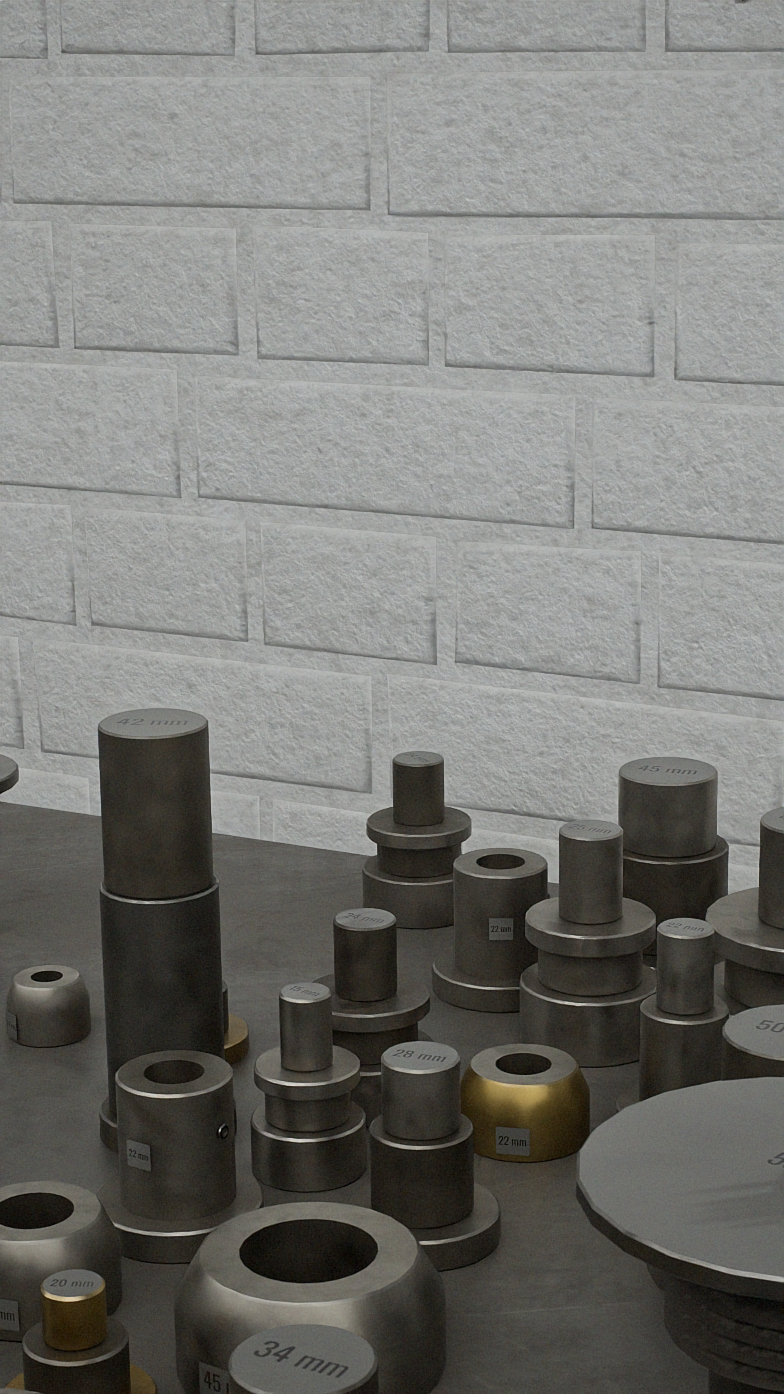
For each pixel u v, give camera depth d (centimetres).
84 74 132.8
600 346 122.7
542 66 121.2
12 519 141.2
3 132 135.8
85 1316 78.3
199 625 137.0
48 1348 78.8
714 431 121.2
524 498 126.5
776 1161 73.4
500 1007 112.5
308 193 128.0
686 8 117.0
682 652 124.5
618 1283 88.5
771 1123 75.9
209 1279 80.9
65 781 143.8
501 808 131.4
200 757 96.2
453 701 131.1
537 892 113.0
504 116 122.3
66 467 138.5
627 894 115.8
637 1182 72.2
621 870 107.0
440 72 123.6
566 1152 98.3
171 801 95.6
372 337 128.4
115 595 139.0
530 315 124.0
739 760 124.6
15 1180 97.1
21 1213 88.4
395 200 125.8
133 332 134.7
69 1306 78.1
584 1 119.2
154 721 96.9
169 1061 92.8
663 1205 70.8
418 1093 89.2
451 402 127.1
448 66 123.4
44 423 138.6
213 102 129.4
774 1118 76.3
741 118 117.1
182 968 97.1
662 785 114.3
